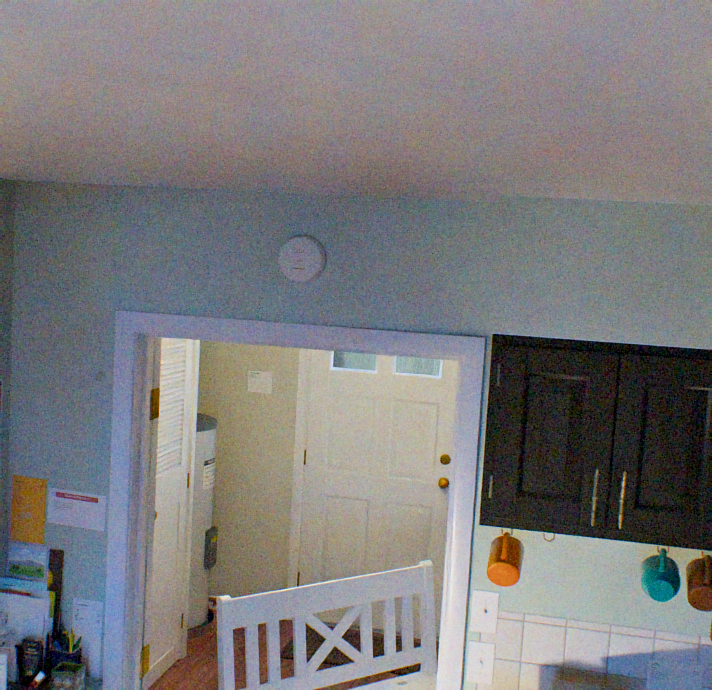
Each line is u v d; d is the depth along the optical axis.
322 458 6.379
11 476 3.098
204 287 2.918
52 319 3.027
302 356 6.336
